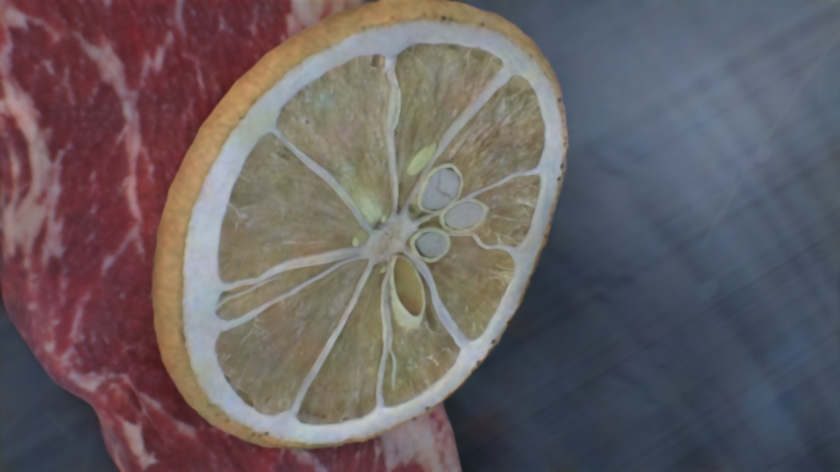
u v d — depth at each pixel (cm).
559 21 18.8
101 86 15.1
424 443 19.3
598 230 20.6
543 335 21.0
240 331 16.7
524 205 18.3
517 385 21.1
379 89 16.5
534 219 18.4
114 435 17.1
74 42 14.7
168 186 15.9
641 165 20.5
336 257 17.0
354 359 17.8
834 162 22.3
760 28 20.5
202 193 15.6
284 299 16.9
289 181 16.3
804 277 23.1
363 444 18.8
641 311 21.7
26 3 14.4
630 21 19.3
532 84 17.5
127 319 16.3
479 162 17.6
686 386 22.8
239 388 17.0
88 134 15.3
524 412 21.4
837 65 21.5
